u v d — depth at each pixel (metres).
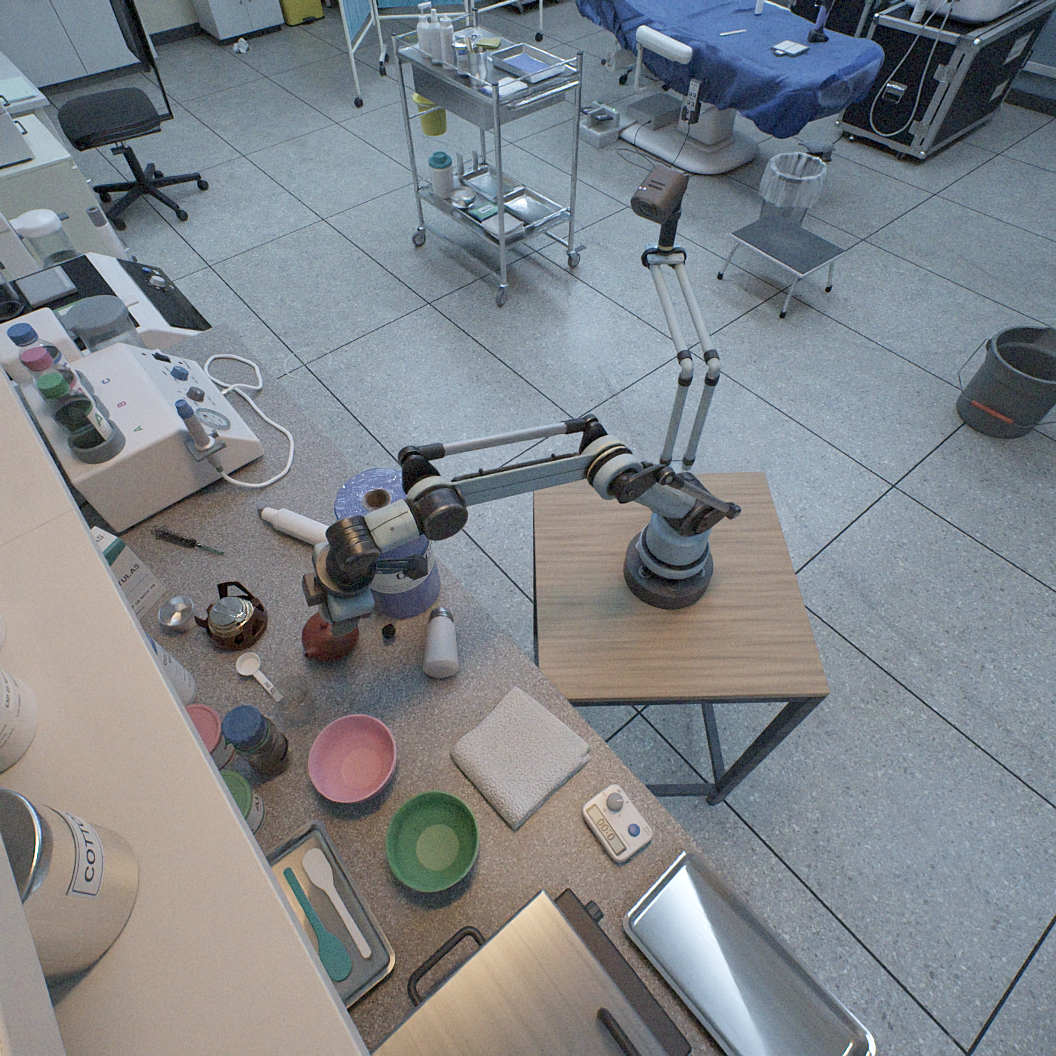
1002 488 2.346
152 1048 0.387
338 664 1.064
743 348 2.822
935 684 1.927
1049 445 2.460
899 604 2.084
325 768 0.948
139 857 0.446
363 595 0.786
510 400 2.666
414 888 0.818
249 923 0.422
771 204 3.134
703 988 0.801
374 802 0.938
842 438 2.505
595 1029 0.676
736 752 1.827
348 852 0.900
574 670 1.113
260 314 3.046
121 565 1.042
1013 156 3.731
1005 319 2.897
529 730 0.973
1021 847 1.673
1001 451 2.449
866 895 1.617
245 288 3.170
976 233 3.296
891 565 2.169
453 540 2.271
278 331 2.968
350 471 1.305
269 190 3.722
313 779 0.898
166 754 0.487
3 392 0.726
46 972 0.379
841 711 1.887
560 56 4.764
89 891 0.385
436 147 3.978
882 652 1.990
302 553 1.193
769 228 2.972
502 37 2.725
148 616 1.124
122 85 4.626
